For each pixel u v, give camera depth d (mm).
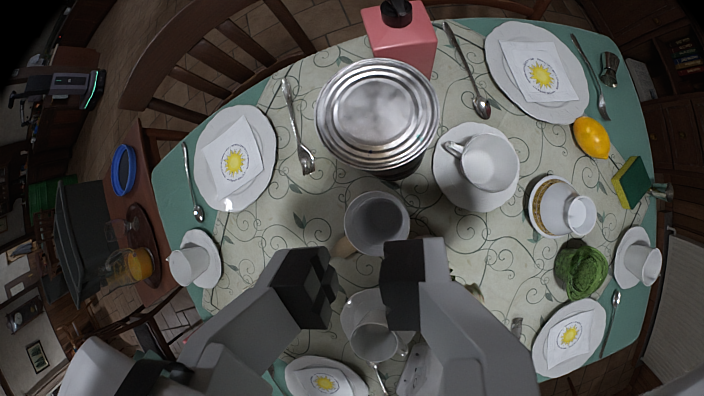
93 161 1187
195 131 355
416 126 156
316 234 406
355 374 485
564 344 404
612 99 208
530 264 368
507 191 316
